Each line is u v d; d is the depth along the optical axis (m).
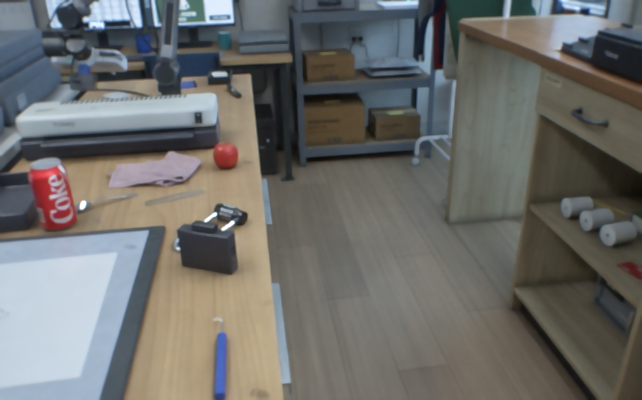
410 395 1.845
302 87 3.457
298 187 3.387
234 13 3.438
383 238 2.800
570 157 1.975
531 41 1.978
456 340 2.089
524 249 2.123
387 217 3.006
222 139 1.458
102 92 1.937
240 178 1.220
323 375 1.938
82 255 0.919
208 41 3.569
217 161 1.251
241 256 0.922
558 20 2.435
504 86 2.638
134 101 1.396
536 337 2.094
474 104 2.657
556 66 1.704
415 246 2.722
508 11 2.678
